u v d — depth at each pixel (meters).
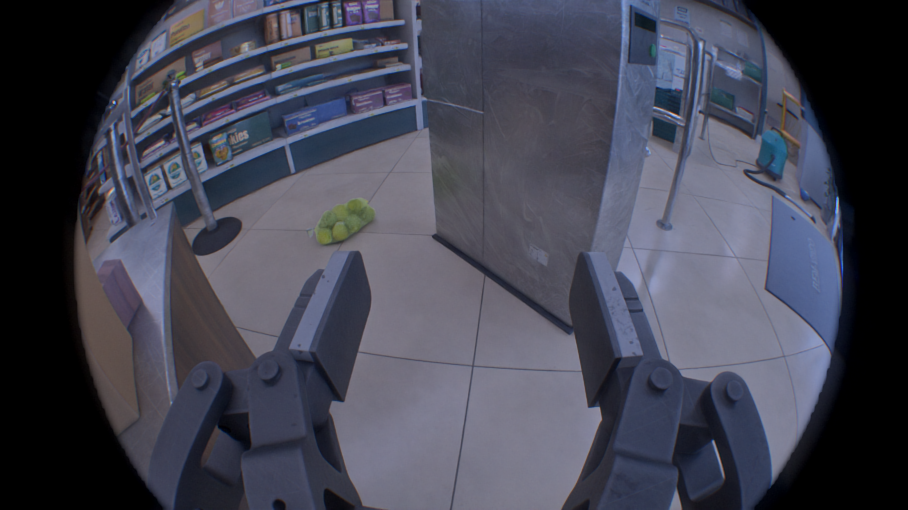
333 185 1.845
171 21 1.022
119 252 0.384
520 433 0.764
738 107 3.246
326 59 1.818
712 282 1.126
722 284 1.112
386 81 2.541
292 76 2.019
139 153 1.358
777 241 1.322
